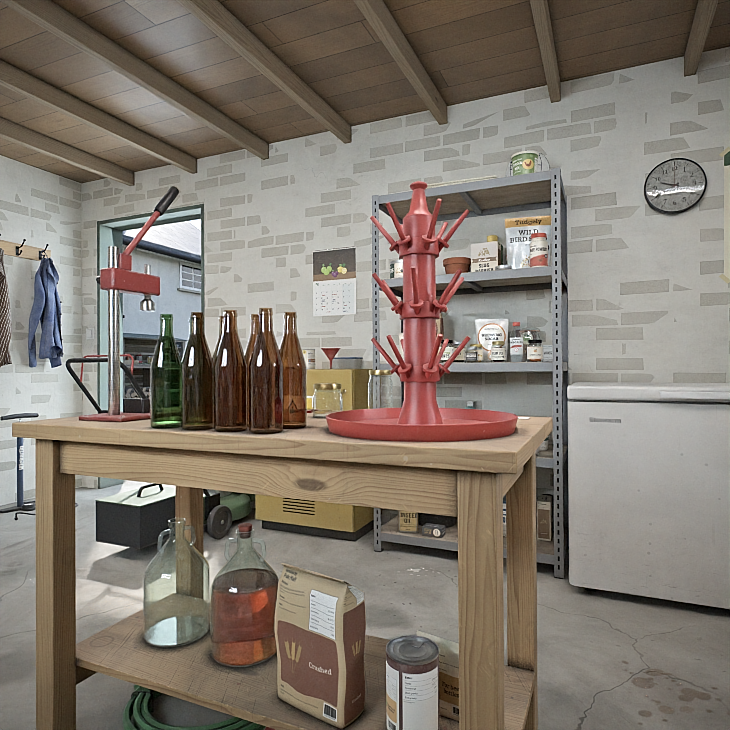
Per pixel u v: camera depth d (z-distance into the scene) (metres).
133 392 8.785
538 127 2.815
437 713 1.034
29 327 3.790
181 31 2.334
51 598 1.292
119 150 3.602
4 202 3.691
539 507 2.551
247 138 3.295
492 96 2.913
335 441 0.942
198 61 2.563
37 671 1.312
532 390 2.823
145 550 2.734
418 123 3.087
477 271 2.720
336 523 2.842
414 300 1.060
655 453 2.042
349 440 0.949
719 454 1.957
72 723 1.336
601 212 2.689
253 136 3.352
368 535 2.955
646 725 1.381
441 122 3.000
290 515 2.959
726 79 2.474
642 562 2.059
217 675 1.270
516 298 2.858
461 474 0.881
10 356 3.638
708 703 1.469
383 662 1.321
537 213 2.816
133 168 3.928
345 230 3.278
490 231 2.916
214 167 3.693
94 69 2.626
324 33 2.354
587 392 2.138
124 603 2.118
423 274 1.086
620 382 2.533
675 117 2.558
